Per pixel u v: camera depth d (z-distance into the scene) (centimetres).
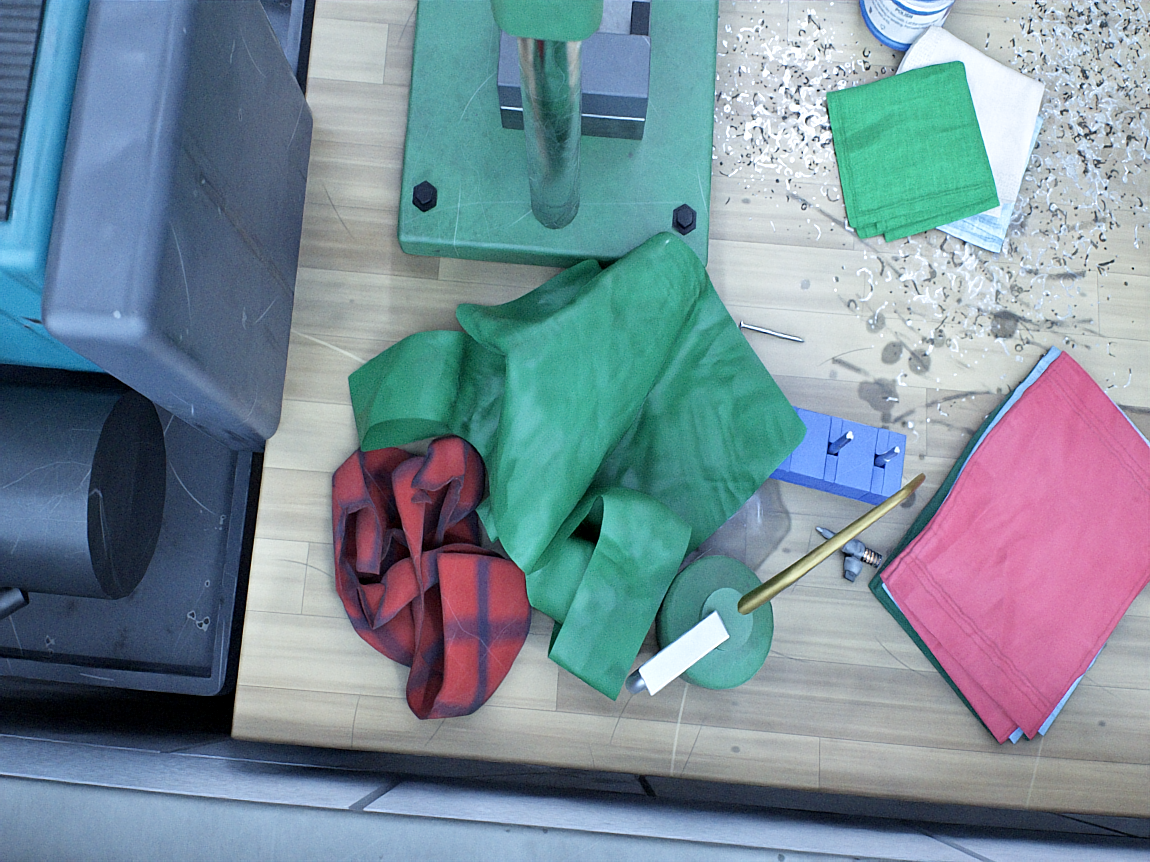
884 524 74.7
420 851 59.3
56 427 69.7
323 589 73.6
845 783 71.5
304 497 74.7
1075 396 75.1
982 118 79.4
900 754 71.8
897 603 72.5
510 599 70.9
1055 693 71.4
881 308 77.6
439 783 76.7
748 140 79.9
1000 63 80.1
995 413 75.6
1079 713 72.4
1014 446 74.2
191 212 57.2
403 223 75.4
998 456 73.9
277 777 72.4
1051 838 76.1
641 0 75.4
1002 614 72.3
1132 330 77.4
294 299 77.4
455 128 76.7
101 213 53.2
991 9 82.0
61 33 55.6
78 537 68.6
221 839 59.3
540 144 63.5
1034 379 75.8
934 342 77.1
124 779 64.6
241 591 82.9
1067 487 73.9
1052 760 71.8
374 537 70.6
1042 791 71.4
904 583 71.9
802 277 78.0
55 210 53.8
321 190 79.0
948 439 75.8
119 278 52.6
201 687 80.1
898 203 78.3
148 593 84.0
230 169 62.8
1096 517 73.5
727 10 81.9
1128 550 73.1
